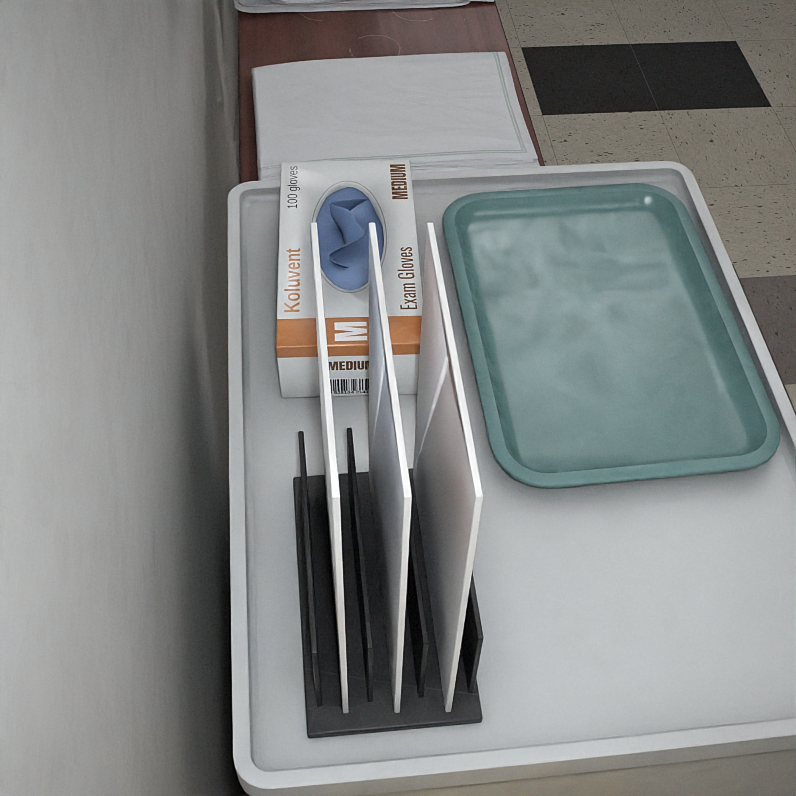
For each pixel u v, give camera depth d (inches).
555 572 33.05
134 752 25.71
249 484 34.79
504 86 55.02
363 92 54.17
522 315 39.61
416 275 37.23
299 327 35.59
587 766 29.41
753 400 36.63
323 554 32.92
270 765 29.08
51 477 19.61
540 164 52.86
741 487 35.18
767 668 31.16
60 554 19.87
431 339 27.13
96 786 21.31
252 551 33.25
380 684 30.30
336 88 54.22
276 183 43.37
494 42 59.48
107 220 27.21
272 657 31.08
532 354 38.42
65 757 19.03
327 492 29.48
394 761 28.68
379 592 32.14
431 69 55.34
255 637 31.44
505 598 32.45
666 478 35.35
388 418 24.20
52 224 21.03
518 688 30.64
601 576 33.00
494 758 28.78
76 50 24.44
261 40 59.13
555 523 34.17
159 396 34.64
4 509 16.47
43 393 19.45
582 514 34.40
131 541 27.56
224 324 64.94
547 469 35.28
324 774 28.41
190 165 50.04
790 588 32.84
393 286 36.87
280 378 36.28
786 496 34.99
